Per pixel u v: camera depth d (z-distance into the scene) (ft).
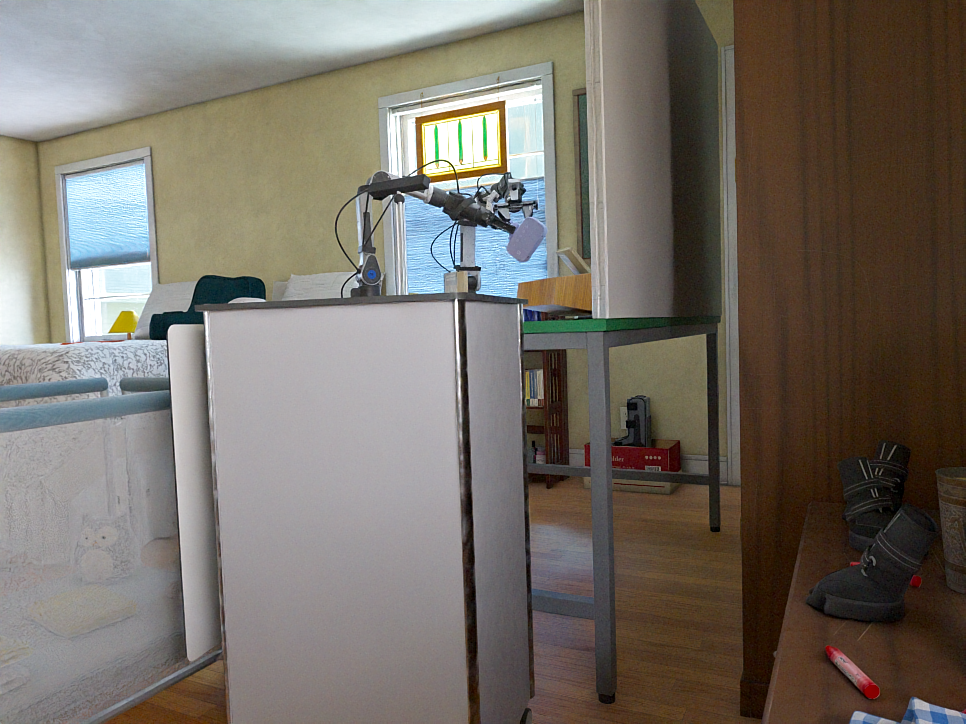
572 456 12.818
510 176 7.776
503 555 4.082
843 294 4.462
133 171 17.659
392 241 14.232
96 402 4.269
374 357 3.495
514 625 4.300
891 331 4.358
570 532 9.324
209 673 5.777
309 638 3.696
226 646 3.832
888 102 4.285
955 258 4.186
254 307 3.588
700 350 11.744
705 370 11.729
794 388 4.625
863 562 2.672
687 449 11.945
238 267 16.200
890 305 4.351
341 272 14.055
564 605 5.208
